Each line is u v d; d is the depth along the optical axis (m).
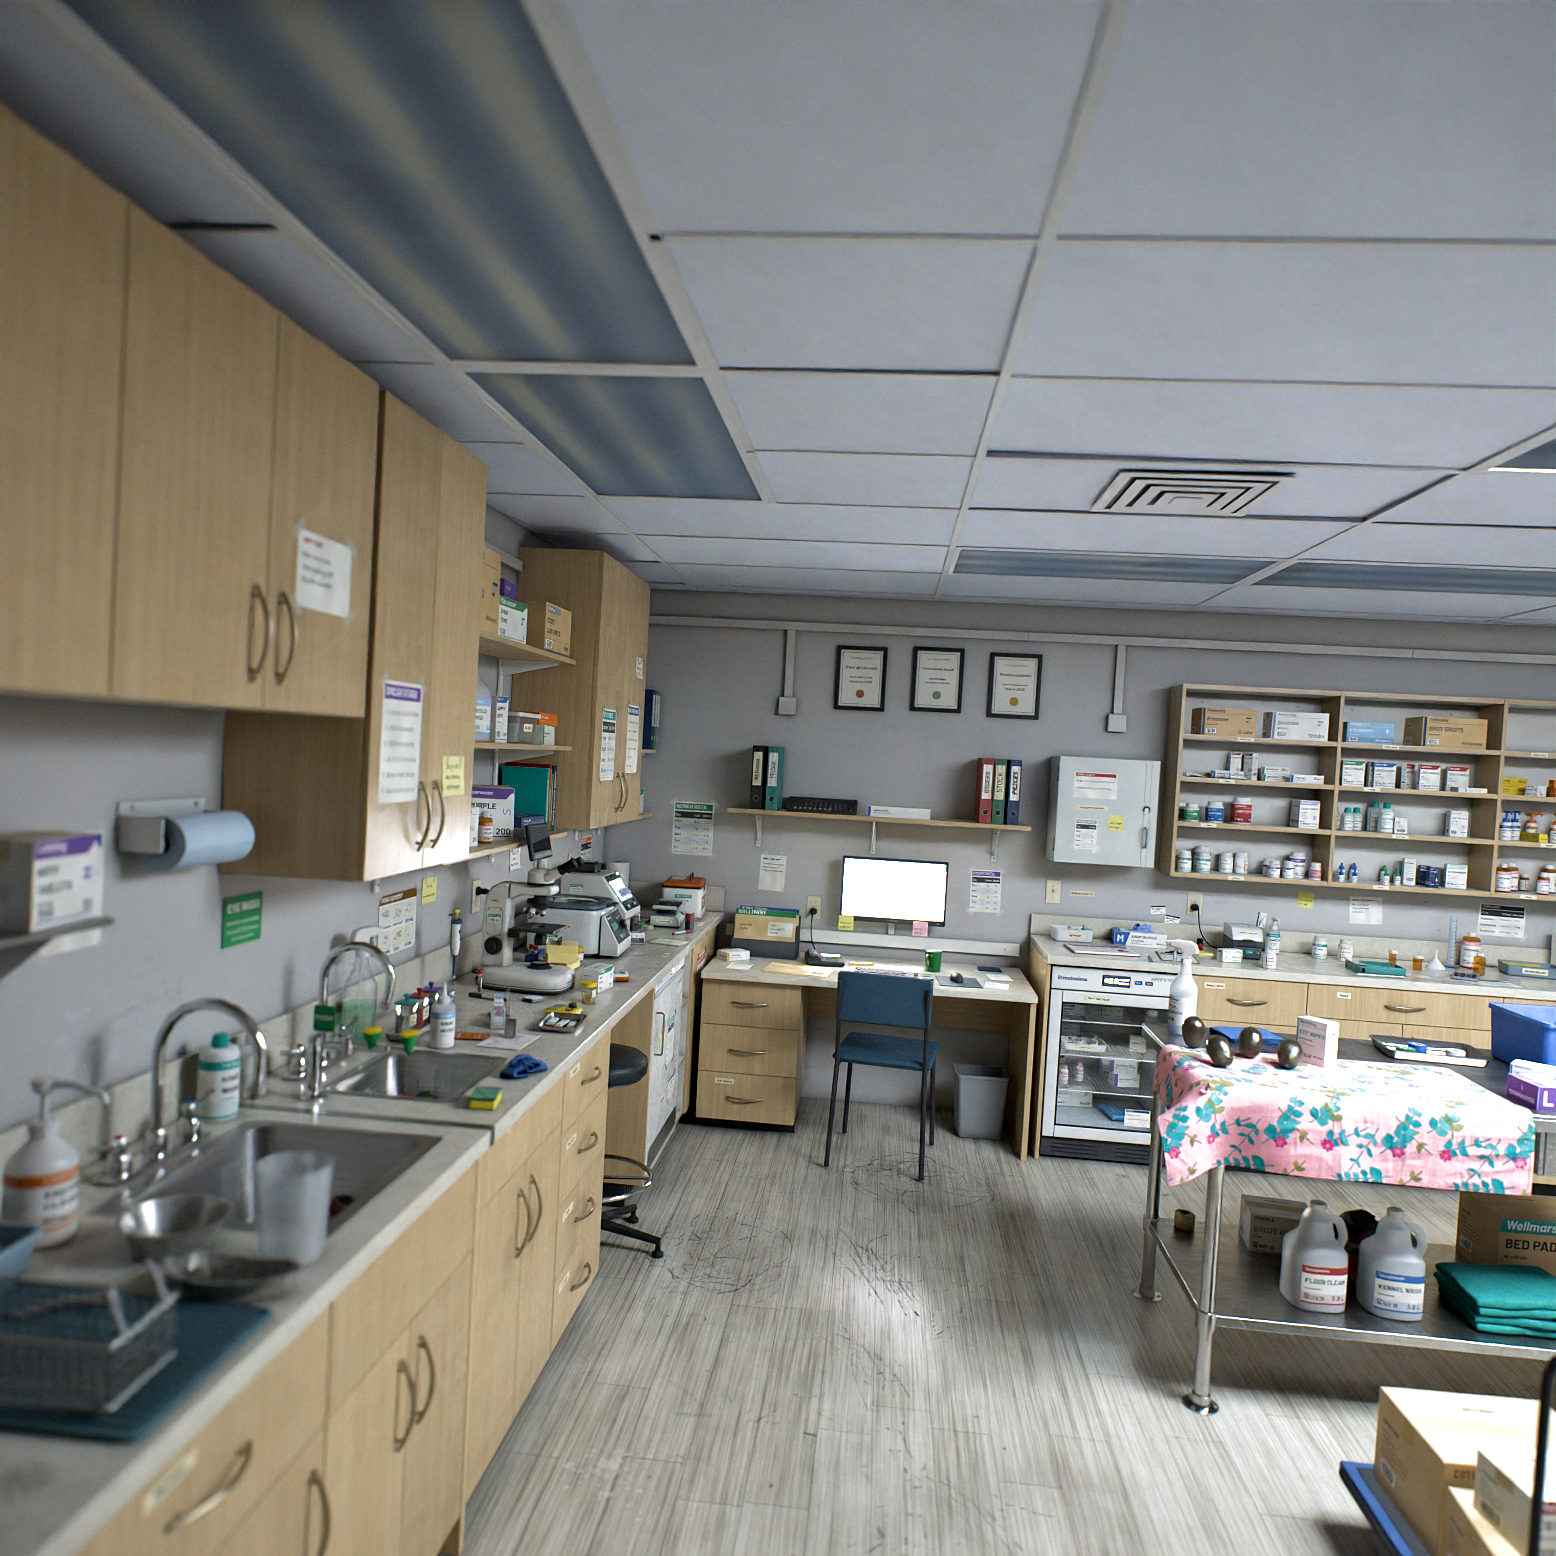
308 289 2.046
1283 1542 2.518
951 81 1.313
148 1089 2.163
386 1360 1.914
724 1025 5.000
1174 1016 3.572
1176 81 1.289
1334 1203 4.577
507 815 3.610
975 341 2.133
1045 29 1.211
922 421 2.631
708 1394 2.970
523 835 3.749
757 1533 2.452
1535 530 3.345
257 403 1.863
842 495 3.421
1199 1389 3.034
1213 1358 3.300
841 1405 2.954
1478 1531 2.102
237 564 1.833
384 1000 2.651
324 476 2.092
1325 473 2.908
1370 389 2.266
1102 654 5.408
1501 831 5.094
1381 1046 3.482
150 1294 1.570
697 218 1.687
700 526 4.018
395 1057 2.823
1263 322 1.953
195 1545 1.380
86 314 1.465
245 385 1.826
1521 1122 2.884
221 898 2.400
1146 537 3.779
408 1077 2.830
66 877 1.747
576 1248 3.163
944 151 1.464
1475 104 1.301
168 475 1.648
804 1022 5.361
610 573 4.218
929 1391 3.043
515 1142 2.552
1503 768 5.029
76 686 1.487
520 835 3.750
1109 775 5.148
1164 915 5.407
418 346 2.297
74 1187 1.723
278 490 1.941
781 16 1.214
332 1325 1.708
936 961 5.233
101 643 1.529
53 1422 1.267
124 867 2.087
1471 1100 2.986
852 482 3.252
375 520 2.329
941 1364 3.183
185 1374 1.371
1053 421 2.617
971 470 3.046
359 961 2.893
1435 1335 2.988
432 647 2.631
